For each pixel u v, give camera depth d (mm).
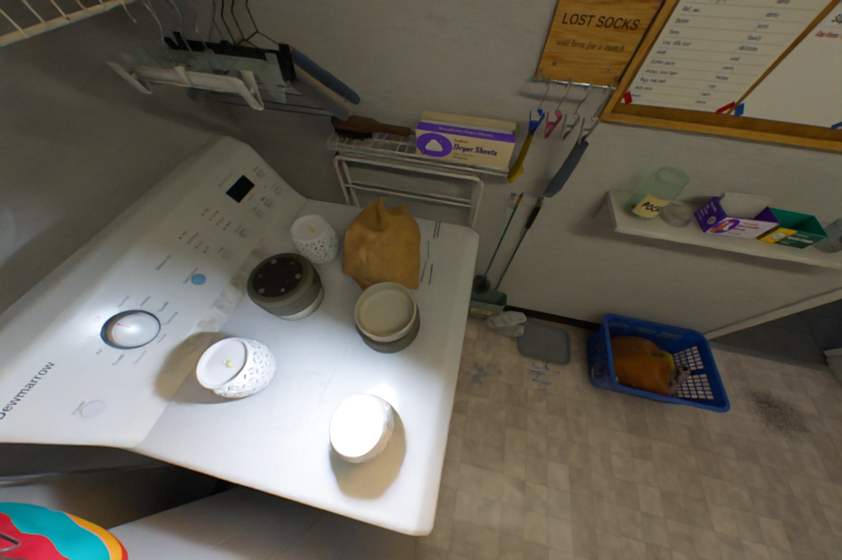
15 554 304
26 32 279
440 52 574
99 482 671
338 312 597
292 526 725
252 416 483
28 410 373
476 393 1356
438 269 665
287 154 918
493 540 1063
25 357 373
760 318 1097
